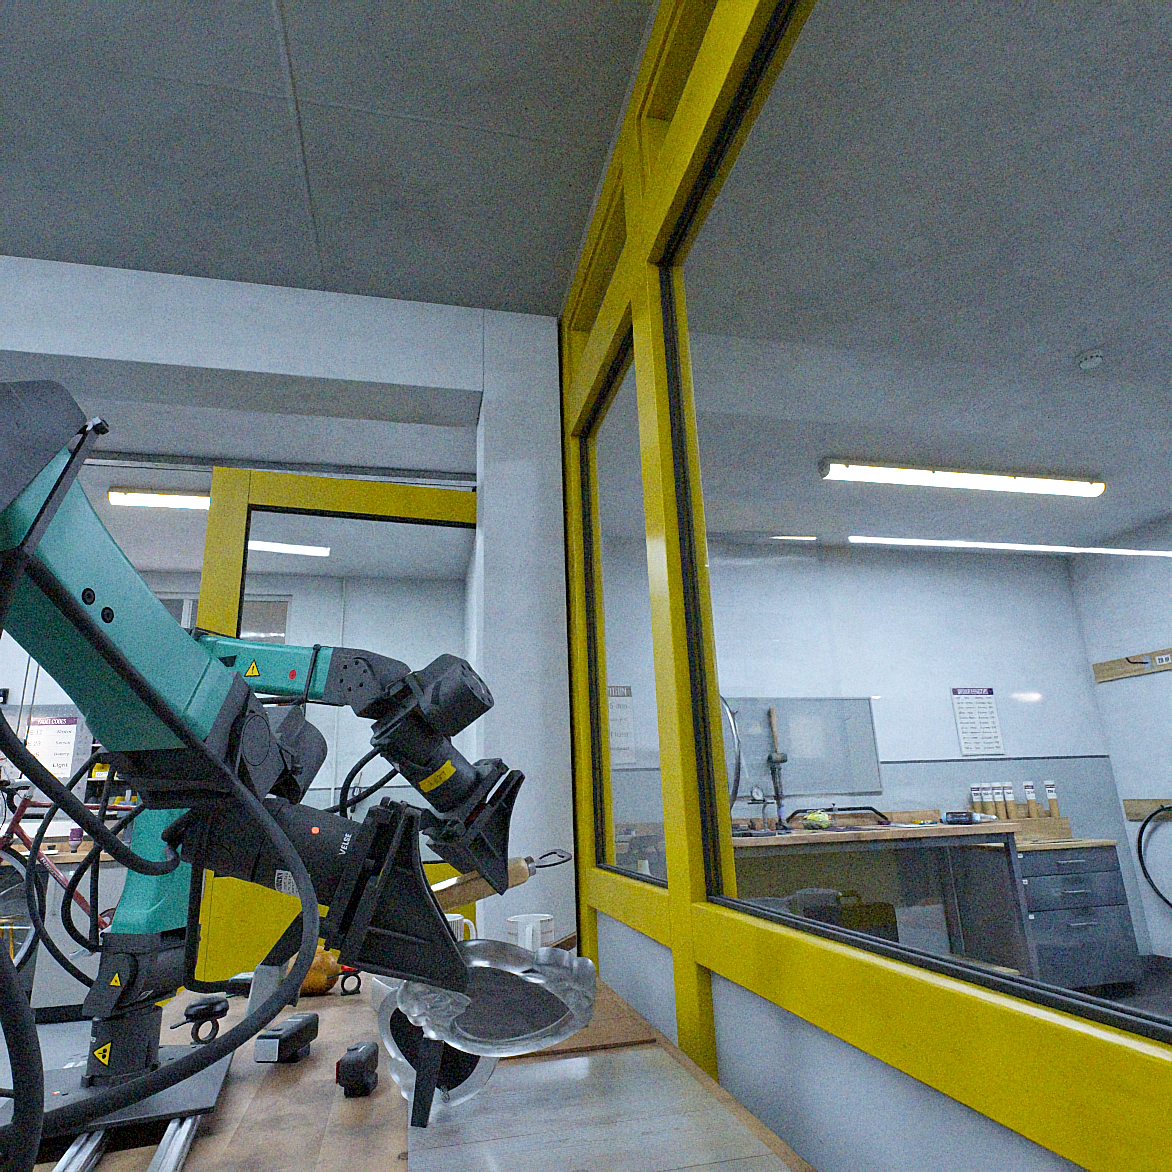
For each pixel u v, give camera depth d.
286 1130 0.698
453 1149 0.643
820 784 4.258
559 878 1.772
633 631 4.274
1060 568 5.101
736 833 3.571
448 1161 0.622
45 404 0.318
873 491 3.880
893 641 4.644
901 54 1.581
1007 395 2.978
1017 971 3.678
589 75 1.473
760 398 2.929
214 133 1.567
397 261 1.954
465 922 1.380
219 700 0.445
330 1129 0.697
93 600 0.364
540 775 1.827
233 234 1.842
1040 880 3.908
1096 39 1.565
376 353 2.038
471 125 1.572
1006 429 3.261
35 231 1.809
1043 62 1.610
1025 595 4.971
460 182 1.714
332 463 3.888
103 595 0.371
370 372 2.019
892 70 1.615
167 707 0.371
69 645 0.365
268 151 1.615
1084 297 2.395
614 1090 0.761
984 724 4.616
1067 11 1.506
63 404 0.327
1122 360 2.761
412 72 1.454
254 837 0.483
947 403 3.022
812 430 3.203
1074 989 3.859
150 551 5.066
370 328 2.055
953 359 2.713
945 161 1.855
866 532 4.490
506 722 1.844
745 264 2.187
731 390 2.863
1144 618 4.567
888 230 2.076
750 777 4.175
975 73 1.629
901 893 4.205
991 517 4.320
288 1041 0.866
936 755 4.494
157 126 1.547
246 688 0.474
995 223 2.065
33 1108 0.213
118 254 1.892
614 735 4.073
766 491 3.828
